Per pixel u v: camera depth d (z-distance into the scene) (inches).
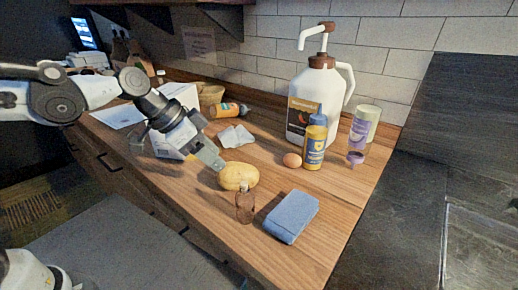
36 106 9.25
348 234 16.80
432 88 22.73
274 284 13.67
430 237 16.68
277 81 35.17
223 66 41.62
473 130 22.11
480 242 19.41
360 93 27.77
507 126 20.52
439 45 21.25
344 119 30.18
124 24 56.59
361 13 24.12
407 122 25.51
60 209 63.18
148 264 18.04
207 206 19.10
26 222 59.32
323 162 25.04
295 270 14.38
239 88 40.77
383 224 17.65
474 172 23.52
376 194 20.62
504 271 17.27
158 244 19.60
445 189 21.35
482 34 19.29
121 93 12.90
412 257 15.27
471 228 20.14
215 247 20.97
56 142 76.75
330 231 17.03
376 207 19.21
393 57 23.95
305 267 14.56
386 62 24.56
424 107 23.85
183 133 14.47
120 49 57.85
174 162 24.67
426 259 15.17
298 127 26.61
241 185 15.77
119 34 62.87
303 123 25.89
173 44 48.87
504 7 17.97
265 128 32.29
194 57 46.02
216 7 29.73
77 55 55.78
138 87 12.93
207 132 30.99
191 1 25.79
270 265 14.65
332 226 17.43
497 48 19.10
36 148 73.31
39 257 18.56
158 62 56.34
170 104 14.81
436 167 24.44
